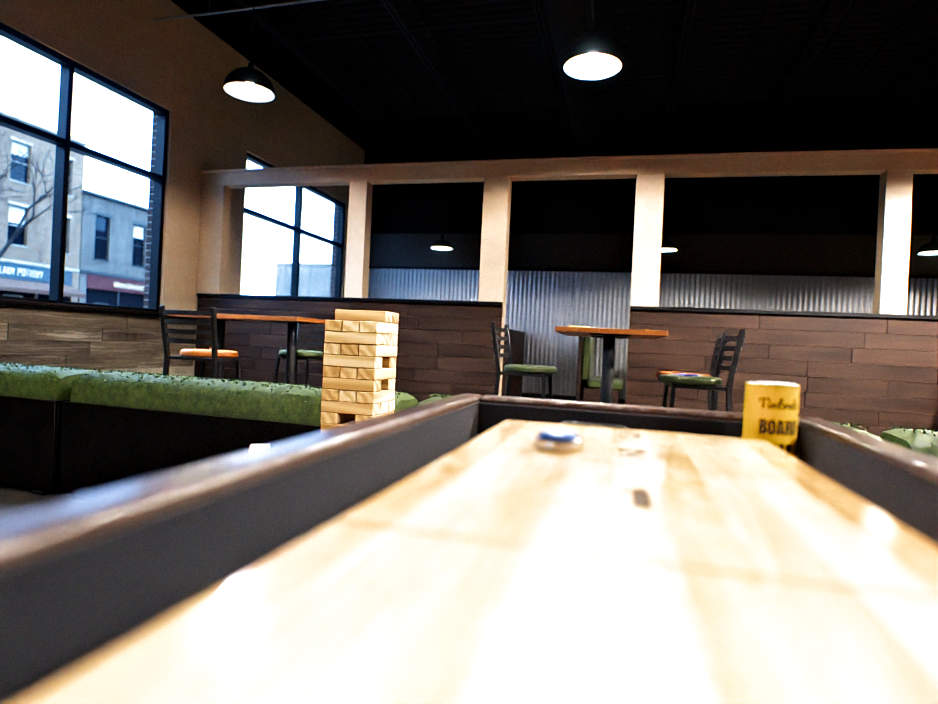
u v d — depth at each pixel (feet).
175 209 20.566
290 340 15.854
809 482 1.967
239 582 0.964
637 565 1.130
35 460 9.952
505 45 25.393
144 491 1.178
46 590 0.919
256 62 24.507
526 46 25.329
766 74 26.799
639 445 2.588
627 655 0.792
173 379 9.561
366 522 1.317
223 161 22.870
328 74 29.182
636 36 24.034
